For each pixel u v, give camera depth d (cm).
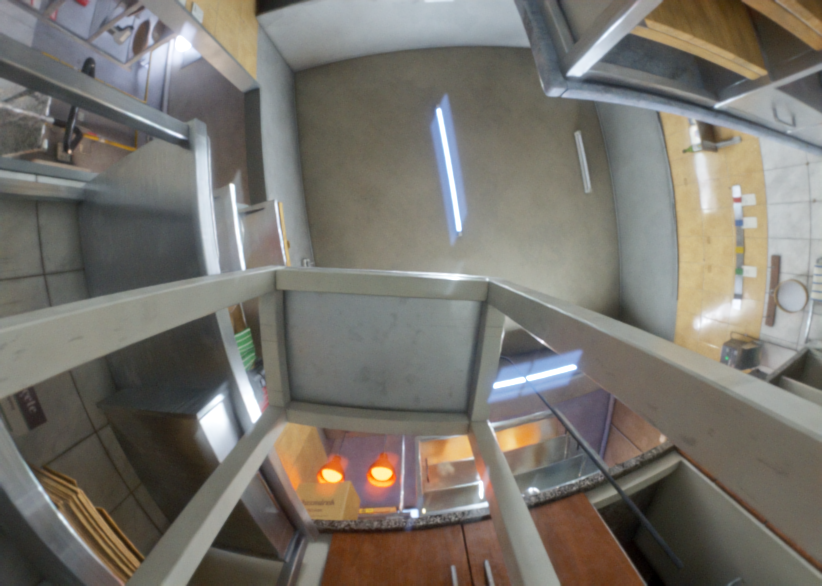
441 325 46.1
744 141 83.2
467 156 225.9
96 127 125.7
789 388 55.1
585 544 44.4
